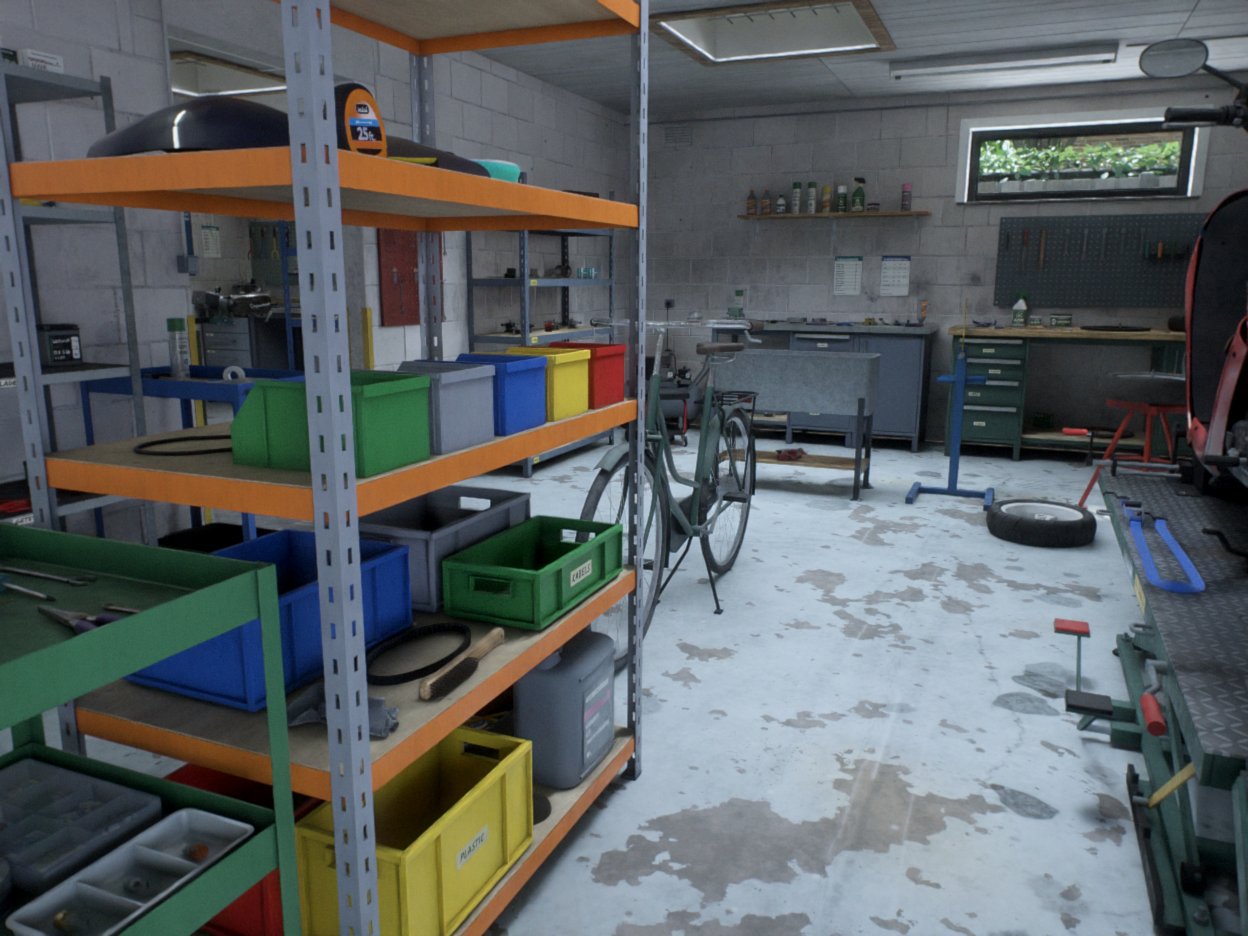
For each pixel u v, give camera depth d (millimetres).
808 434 7367
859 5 4434
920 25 4865
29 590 1170
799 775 2311
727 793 2228
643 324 2084
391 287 4934
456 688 1542
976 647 3120
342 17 1940
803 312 7307
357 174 1174
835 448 6764
